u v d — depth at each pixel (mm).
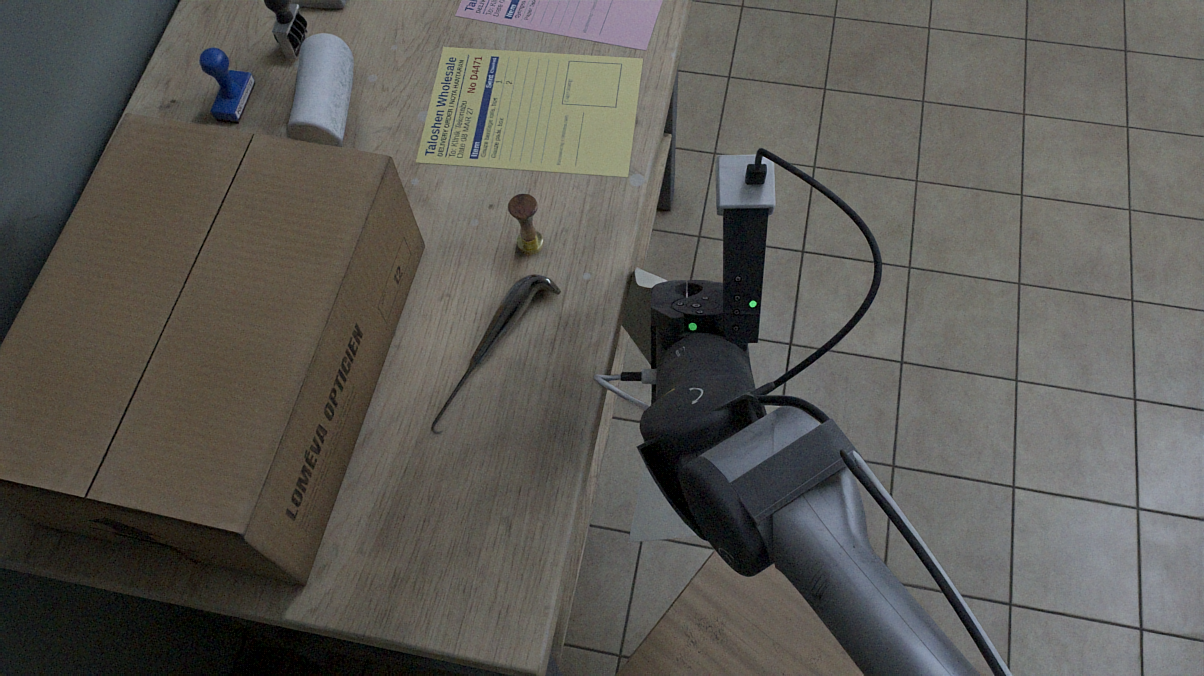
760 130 2086
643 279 827
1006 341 1849
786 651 915
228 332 764
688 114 2114
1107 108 2067
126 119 862
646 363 1865
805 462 492
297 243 797
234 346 758
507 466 860
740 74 2154
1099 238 1934
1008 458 1751
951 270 1919
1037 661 1601
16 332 774
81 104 1012
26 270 973
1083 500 1712
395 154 1012
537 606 807
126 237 808
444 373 902
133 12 1070
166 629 1343
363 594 818
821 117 2095
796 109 2106
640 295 1027
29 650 1069
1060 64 2123
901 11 2209
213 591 825
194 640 1425
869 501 1729
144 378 750
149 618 1296
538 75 1047
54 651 1112
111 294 784
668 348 707
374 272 845
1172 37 2140
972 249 1937
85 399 745
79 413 740
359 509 850
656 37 1063
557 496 846
